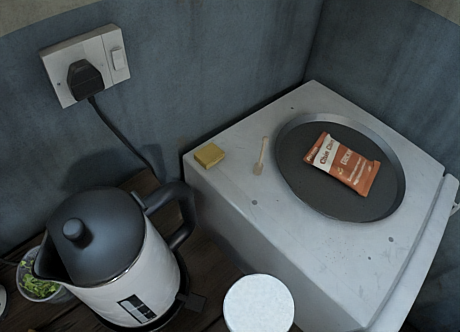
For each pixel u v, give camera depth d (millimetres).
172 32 444
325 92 817
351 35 706
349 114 752
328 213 524
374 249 477
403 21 570
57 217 257
